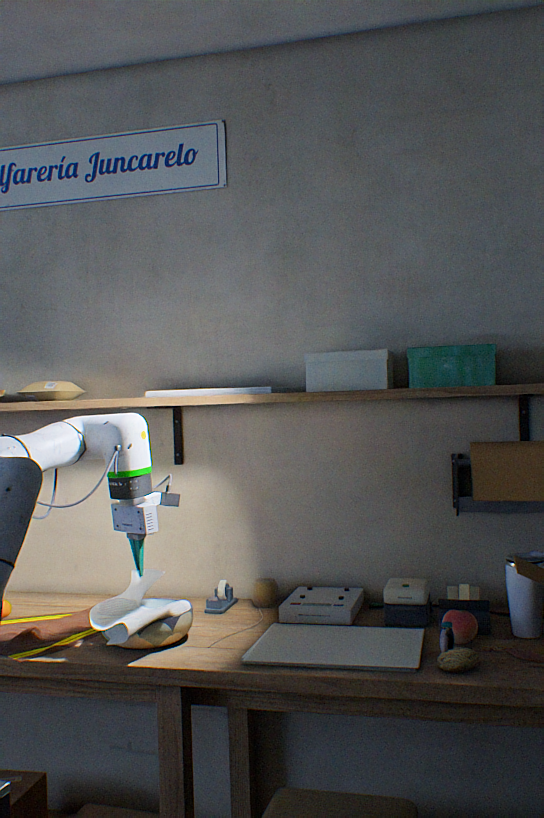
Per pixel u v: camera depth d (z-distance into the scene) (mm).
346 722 2235
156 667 1707
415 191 2168
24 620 2124
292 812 1959
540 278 2090
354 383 2029
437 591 2168
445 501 2159
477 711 1637
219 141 2302
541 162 2086
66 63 2344
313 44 2233
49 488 2459
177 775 1741
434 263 2158
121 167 2380
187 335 2339
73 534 2440
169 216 2348
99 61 2338
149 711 2385
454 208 2143
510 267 2109
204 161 2315
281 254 2265
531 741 2112
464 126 2134
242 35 2203
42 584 2469
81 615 2136
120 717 2409
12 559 1342
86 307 2419
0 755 2514
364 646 1766
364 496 2214
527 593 1817
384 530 2202
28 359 2471
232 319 2304
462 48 2132
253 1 2022
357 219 2209
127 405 2149
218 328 2315
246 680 1656
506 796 2129
